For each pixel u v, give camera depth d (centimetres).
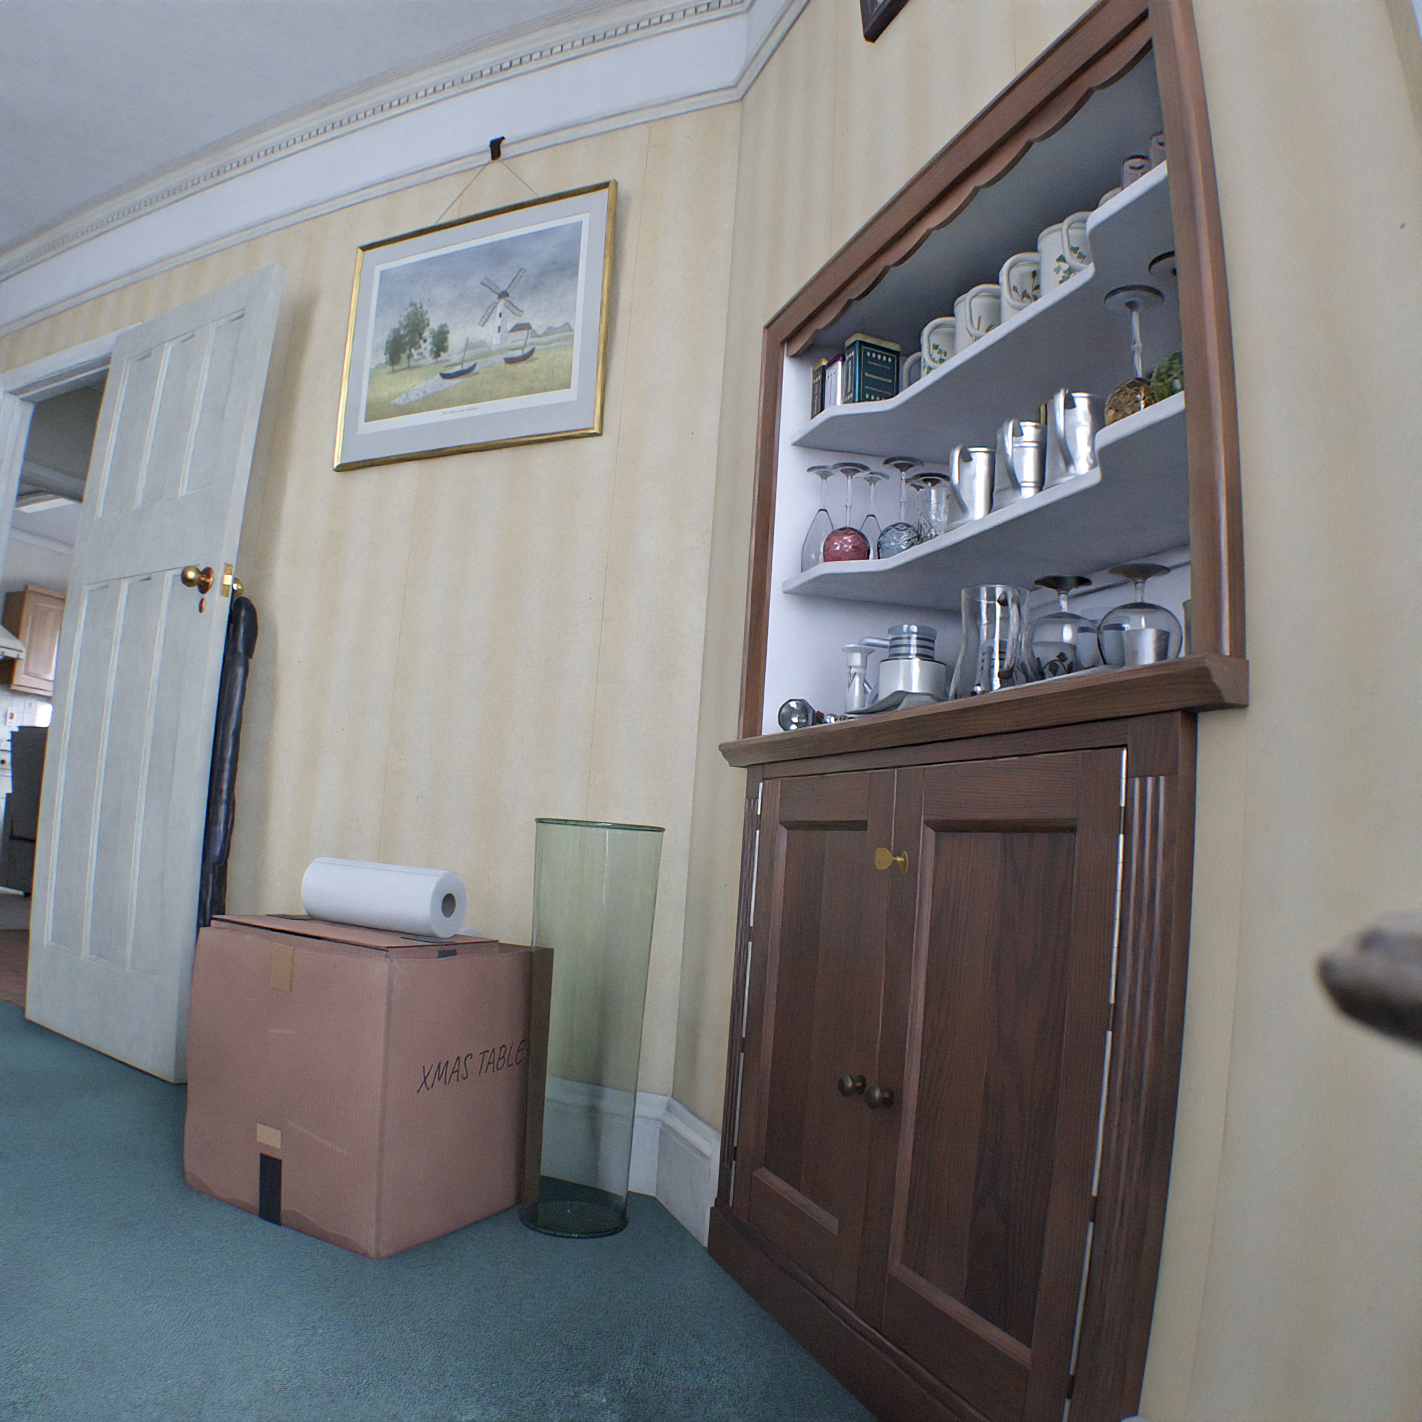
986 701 109.9
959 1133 111.7
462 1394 113.3
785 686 179.5
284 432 270.3
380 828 237.8
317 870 186.5
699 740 206.4
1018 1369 94.0
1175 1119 84.1
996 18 126.4
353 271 268.8
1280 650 80.0
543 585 227.7
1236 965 80.6
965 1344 102.5
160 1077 236.3
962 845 118.5
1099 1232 87.4
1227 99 87.2
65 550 810.6
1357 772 71.9
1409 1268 60.7
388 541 248.4
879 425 171.5
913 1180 118.6
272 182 291.6
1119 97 112.4
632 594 218.2
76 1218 146.3
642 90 237.0
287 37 248.2
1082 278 121.1
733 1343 134.0
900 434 174.4
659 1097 200.1
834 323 169.9
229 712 243.8
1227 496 84.5
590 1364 124.7
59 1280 124.1
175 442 268.5
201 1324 120.4
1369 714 71.3
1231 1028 80.1
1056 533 136.1
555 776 220.0
